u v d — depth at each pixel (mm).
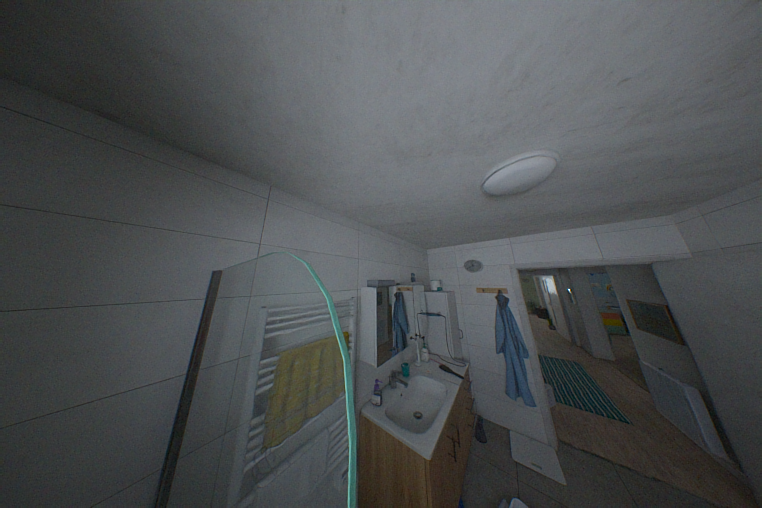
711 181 788
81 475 356
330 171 681
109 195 438
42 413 337
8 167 349
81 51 323
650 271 1453
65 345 365
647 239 1238
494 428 1509
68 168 400
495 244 1843
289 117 457
